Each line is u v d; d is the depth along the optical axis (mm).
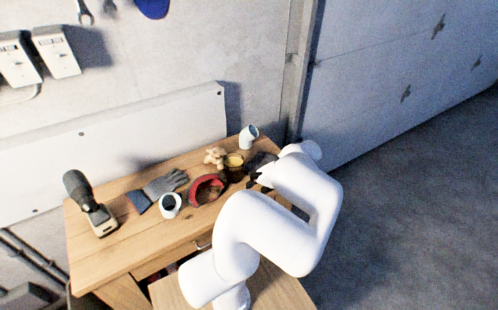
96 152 949
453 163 2410
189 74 1054
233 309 759
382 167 2365
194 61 1031
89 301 1370
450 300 1542
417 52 1838
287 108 1520
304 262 375
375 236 1851
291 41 1234
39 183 903
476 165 2392
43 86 809
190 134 1137
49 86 818
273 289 864
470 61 2501
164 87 1029
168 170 1089
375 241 1822
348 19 1273
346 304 1523
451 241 1826
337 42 1330
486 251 1772
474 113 3033
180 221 907
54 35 669
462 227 1909
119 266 788
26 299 1226
